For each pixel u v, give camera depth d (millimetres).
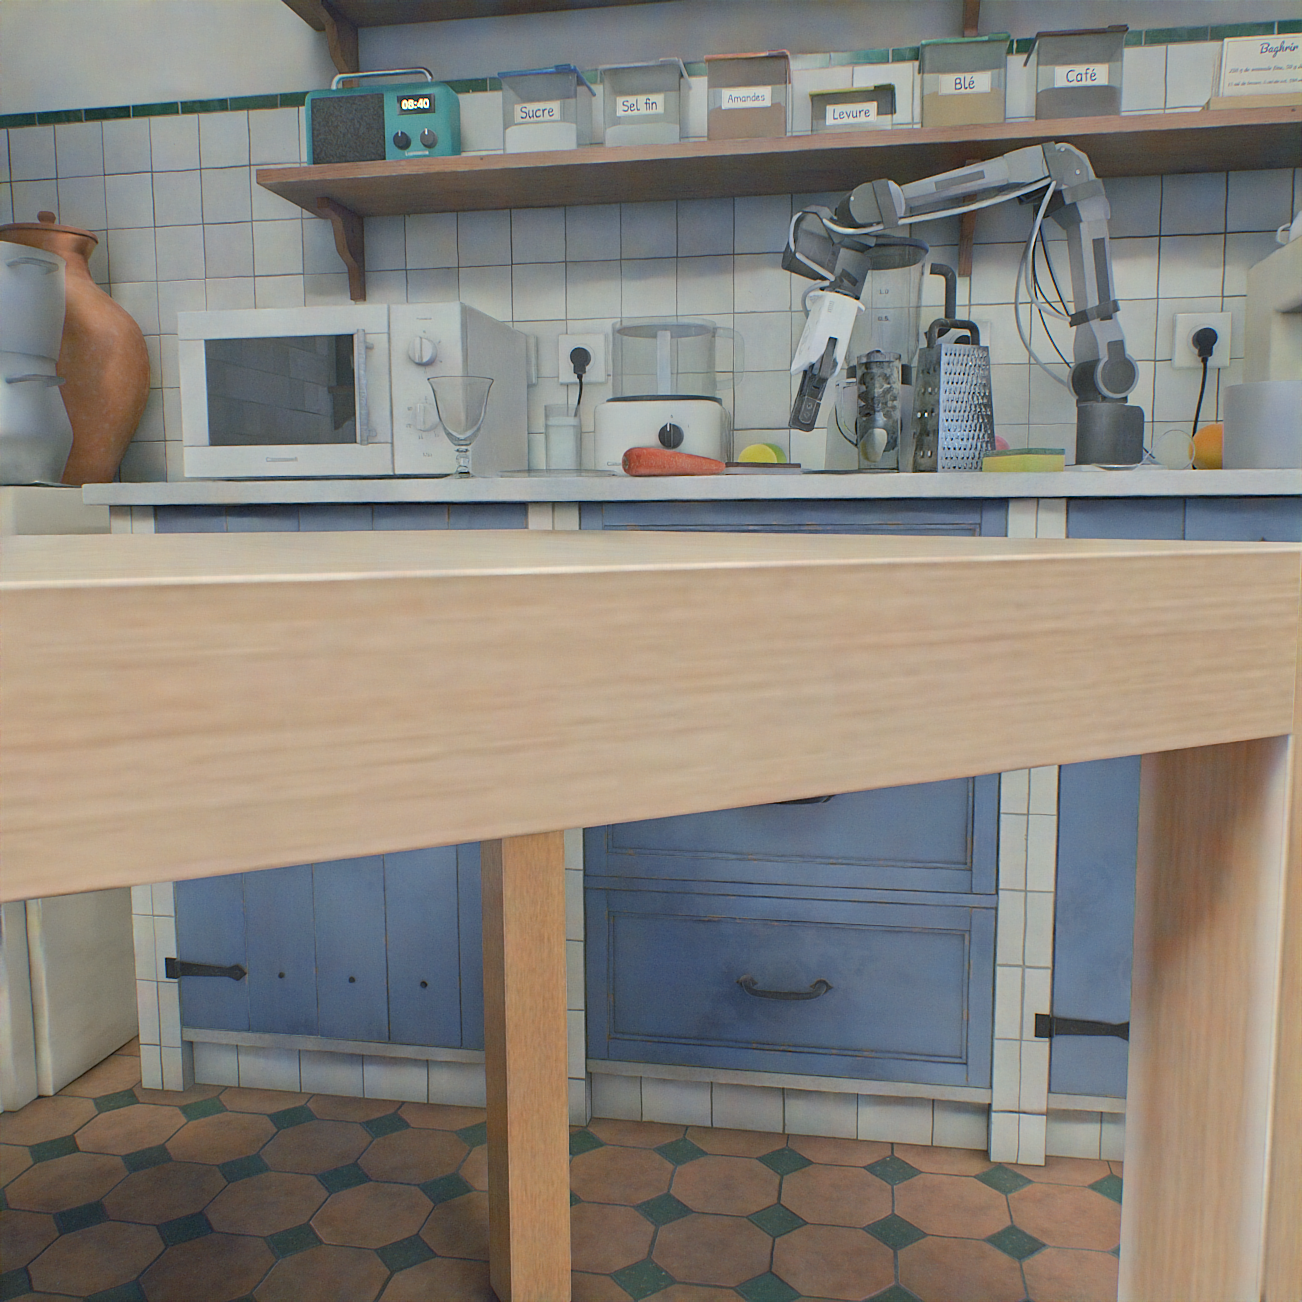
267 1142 1666
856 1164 1600
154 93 2274
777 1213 1489
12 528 1705
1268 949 461
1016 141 1794
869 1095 1653
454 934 1706
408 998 1730
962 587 369
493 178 1974
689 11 2084
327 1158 1623
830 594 348
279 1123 1718
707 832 1632
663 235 2132
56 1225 1471
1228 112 1724
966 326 1763
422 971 1722
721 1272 1373
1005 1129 1596
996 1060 1588
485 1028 1307
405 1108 1760
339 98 2047
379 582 288
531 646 308
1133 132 1754
